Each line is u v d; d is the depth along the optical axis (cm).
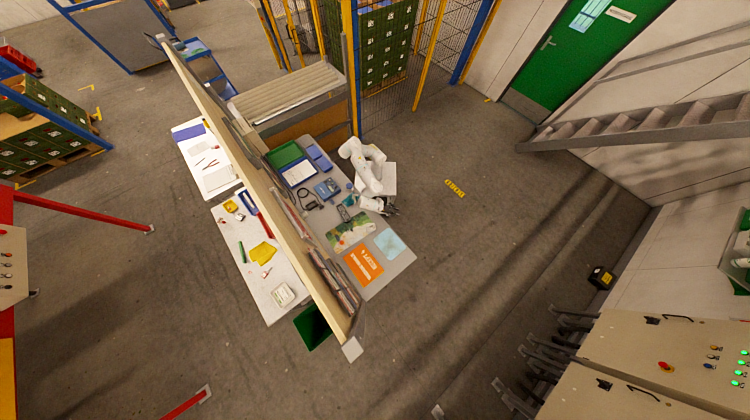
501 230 256.4
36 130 247.2
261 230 161.2
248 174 68.2
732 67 174.8
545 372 179.3
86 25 312.0
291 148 195.9
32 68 364.3
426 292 222.7
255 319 208.1
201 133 202.8
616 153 273.5
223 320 207.1
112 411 173.4
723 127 158.9
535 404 173.7
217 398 179.7
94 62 402.2
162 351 194.1
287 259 151.5
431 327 207.9
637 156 258.5
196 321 206.1
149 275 224.8
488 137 326.9
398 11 277.8
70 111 289.3
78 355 190.5
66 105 289.8
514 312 215.2
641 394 109.5
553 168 301.6
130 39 351.5
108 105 346.2
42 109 233.2
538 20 258.9
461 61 326.8
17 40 438.8
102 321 203.8
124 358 190.7
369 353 197.2
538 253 244.0
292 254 51.5
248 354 194.8
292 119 192.1
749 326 100.5
